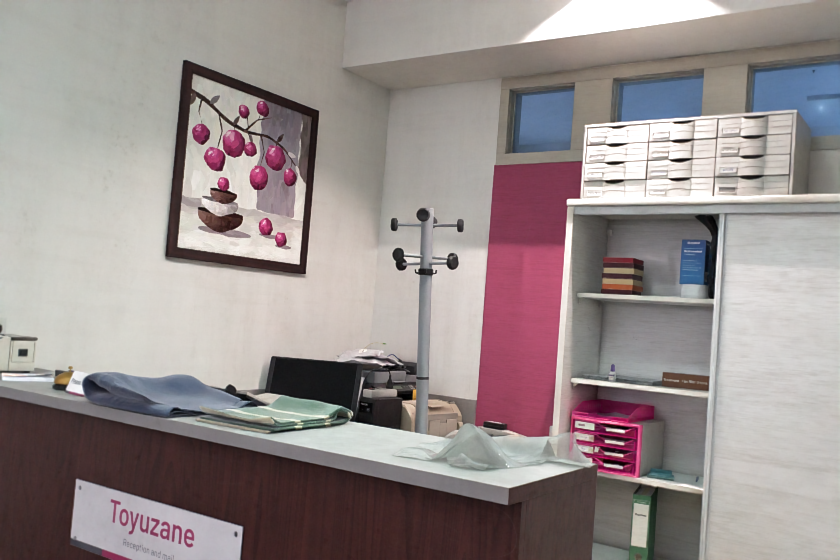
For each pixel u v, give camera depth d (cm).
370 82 464.4
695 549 362.1
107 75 325.5
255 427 183.1
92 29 319.4
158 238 348.6
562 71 419.3
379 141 473.4
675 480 347.6
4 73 291.6
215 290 375.7
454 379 440.1
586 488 169.5
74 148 314.9
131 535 202.2
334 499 168.5
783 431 309.6
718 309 325.2
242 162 384.4
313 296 431.3
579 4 367.8
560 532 159.5
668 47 374.0
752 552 312.2
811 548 301.3
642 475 350.3
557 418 358.1
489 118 441.2
